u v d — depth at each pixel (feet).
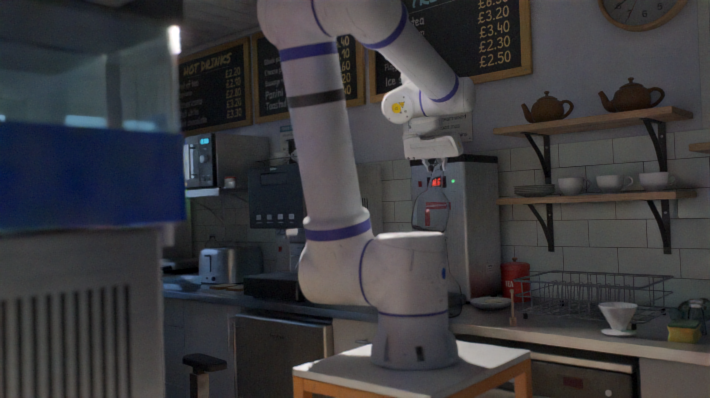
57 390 2.414
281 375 8.267
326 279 4.723
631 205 7.248
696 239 6.810
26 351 2.337
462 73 8.700
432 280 4.437
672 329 5.342
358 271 4.588
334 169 4.572
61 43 3.063
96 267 2.544
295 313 8.639
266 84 11.478
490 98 8.463
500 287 8.155
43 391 2.376
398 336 4.417
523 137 8.056
